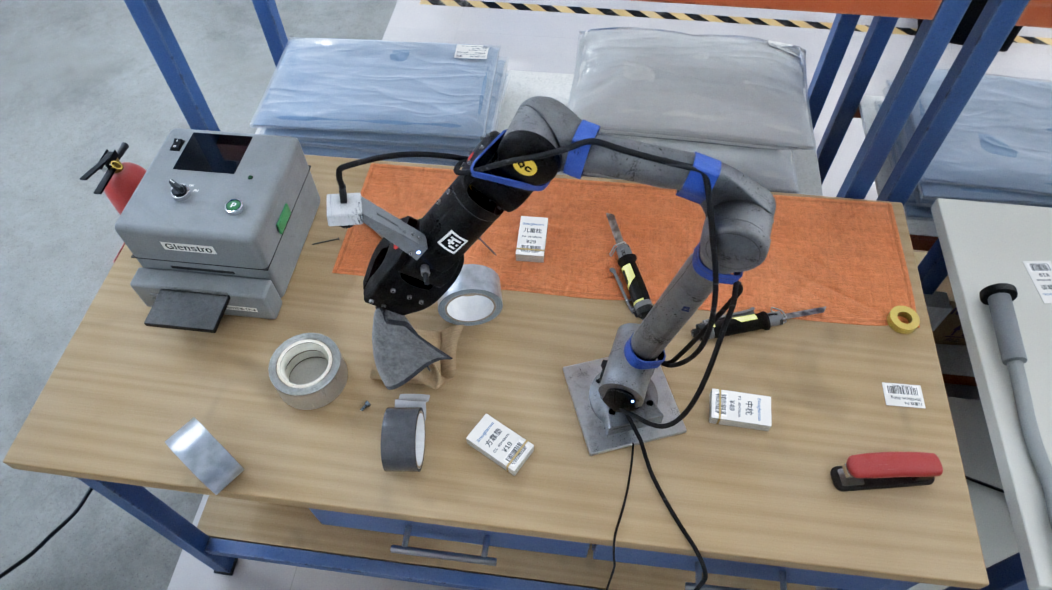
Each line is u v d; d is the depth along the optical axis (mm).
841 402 1109
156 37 1288
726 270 738
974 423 1724
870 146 1285
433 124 1488
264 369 1162
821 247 1285
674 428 1080
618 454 1068
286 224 1217
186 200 1151
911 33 2903
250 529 1610
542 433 1089
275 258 1188
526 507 1024
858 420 1091
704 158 684
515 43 2908
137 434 1100
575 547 1116
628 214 1338
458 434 1091
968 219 1292
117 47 2950
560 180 1391
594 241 1302
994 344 1140
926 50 1114
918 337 1174
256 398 1132
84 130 2659
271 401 1129
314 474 1058
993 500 1615
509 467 1038
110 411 1123
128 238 1139
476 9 3049
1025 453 1034
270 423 1107
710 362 792
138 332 1208
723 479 1042
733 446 1071
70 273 2270
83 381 1155
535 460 1065
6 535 1789
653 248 1290
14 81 2838
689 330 1190
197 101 1420
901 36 2893
